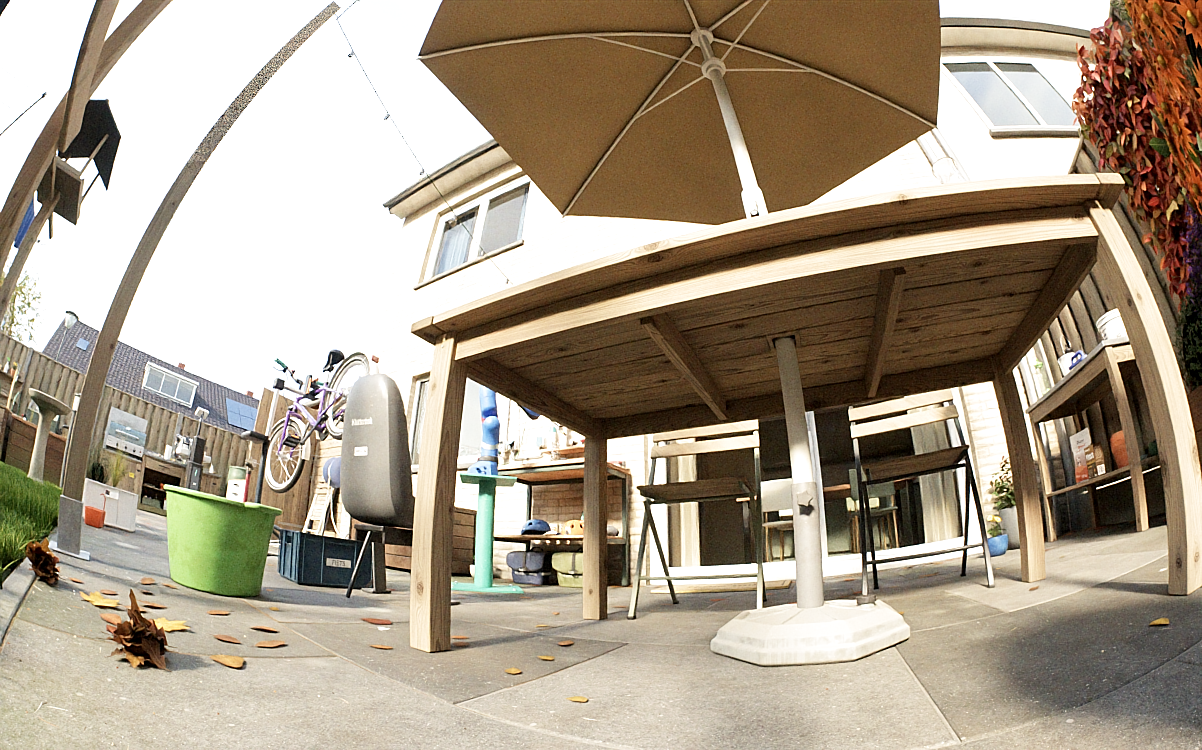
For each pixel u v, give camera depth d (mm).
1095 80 719
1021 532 907
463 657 754
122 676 195
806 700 473
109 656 206
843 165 2069
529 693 566
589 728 437
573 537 2803
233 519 868
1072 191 436
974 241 552
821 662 630
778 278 696
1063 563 902
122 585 490
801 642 665
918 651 575
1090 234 436
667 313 943
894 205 587
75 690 108
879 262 624
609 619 1397
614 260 781
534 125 1952
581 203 2477
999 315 858
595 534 1482
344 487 1474
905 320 927
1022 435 957
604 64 1726
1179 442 275
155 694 209
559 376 1267
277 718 297
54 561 282
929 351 1076
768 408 1385
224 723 235
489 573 2431
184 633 424
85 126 598
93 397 614
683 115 2022
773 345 1078
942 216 588
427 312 5217
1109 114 734
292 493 5075
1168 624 181
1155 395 336
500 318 955
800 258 689
